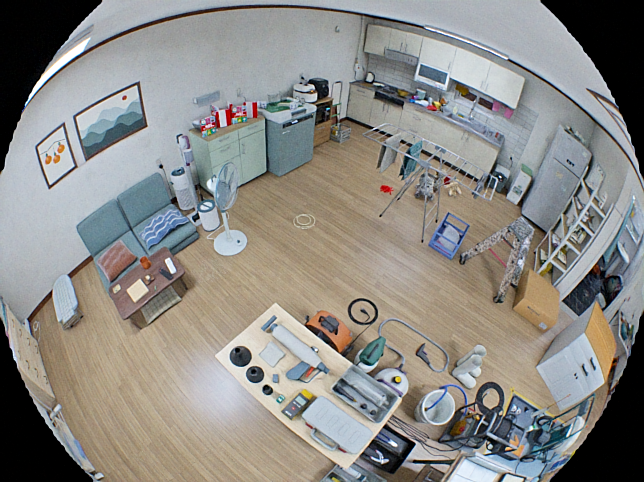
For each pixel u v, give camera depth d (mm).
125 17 602
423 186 3508
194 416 1588
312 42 3234
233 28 2235
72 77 1127
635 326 1105
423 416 1547
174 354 1897
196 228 2846
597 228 1761
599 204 1643
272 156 3388
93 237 2139
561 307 2445
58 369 1424
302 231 2942
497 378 1916
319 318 1823
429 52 3395
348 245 2862
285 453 1501
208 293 2328
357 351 2098
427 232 3108
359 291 2492
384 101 4293
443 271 2727
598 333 1326
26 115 731
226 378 1841
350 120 5107
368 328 2245
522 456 1253
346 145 4361
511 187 3797
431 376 1962
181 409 1603
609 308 1792
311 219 3078
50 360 1436
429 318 2340
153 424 1456
